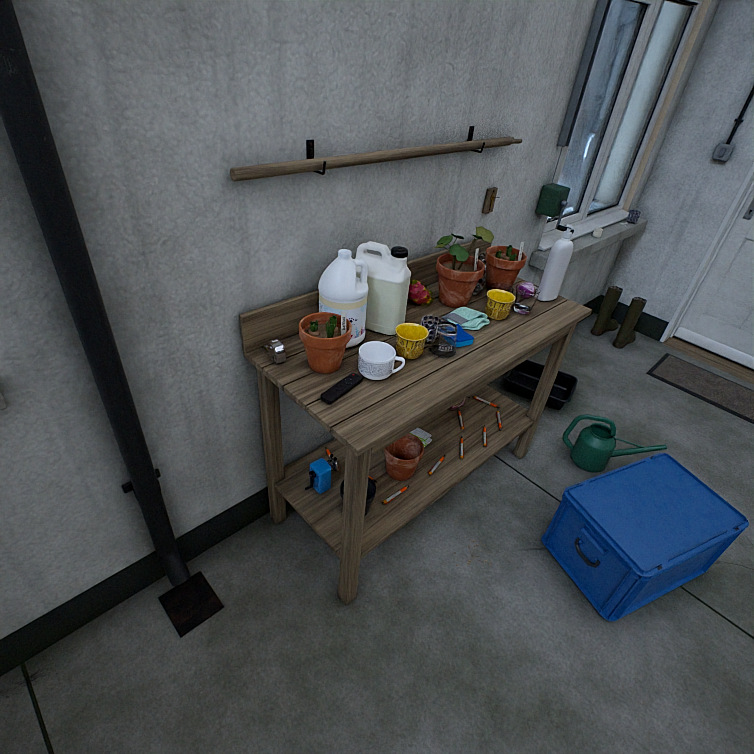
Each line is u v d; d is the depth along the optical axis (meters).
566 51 1.865
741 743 1.471
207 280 1.276
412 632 1.657
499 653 1.625
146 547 1.612
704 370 3.186
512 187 2.075
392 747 1.388
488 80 1.643
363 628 1.654
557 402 2.682
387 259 1.496
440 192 1.759
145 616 1.625
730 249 3.094
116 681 1.463
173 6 0.931
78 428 1.229
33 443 1.167
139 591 1.691
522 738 1.433
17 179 0.897
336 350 1.348
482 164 1.850
